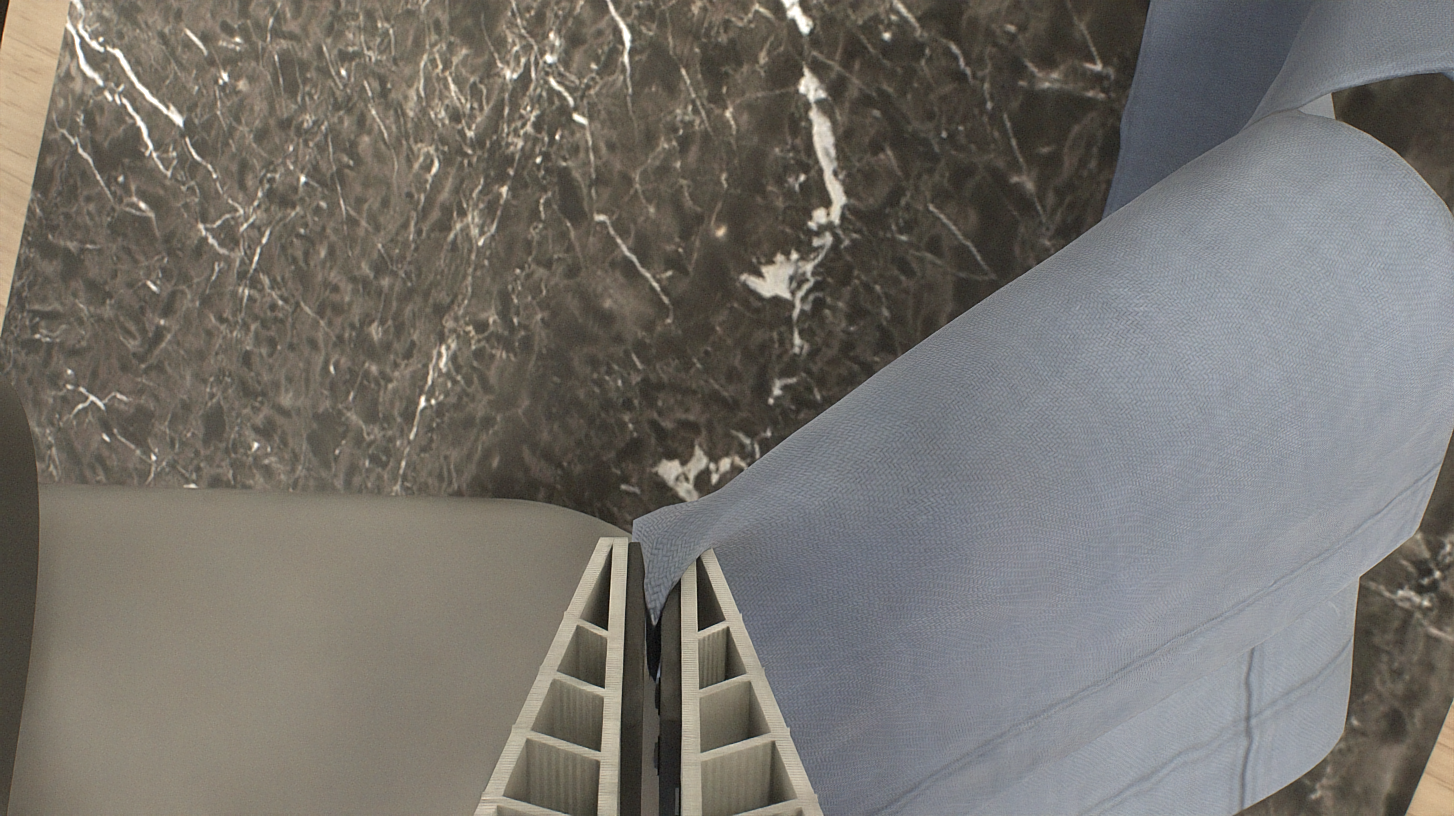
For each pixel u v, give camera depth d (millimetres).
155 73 577
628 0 469
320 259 536
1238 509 251
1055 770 302
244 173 554
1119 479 231
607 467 476
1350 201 253
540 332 489
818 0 436
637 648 187
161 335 578
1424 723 361
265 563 349
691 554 197
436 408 511
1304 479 258
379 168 522
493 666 361
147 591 318
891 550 215
